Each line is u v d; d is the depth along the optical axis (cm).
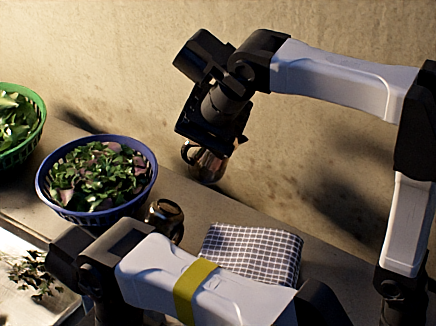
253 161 125.6
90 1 127.4
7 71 160.8
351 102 84.9
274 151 120.5
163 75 127.0
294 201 125.1
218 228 118.5
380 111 83.0
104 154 131.4
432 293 113.7
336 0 94.8
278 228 126.1
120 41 128.9
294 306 58.6
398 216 92.8
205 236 125.2
